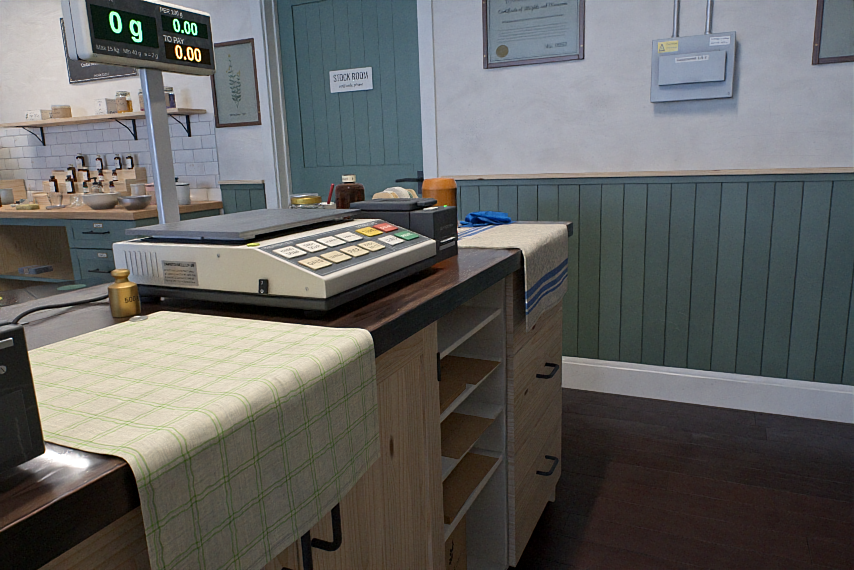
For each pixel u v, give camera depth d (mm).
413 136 3194
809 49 2328
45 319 913
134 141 3890
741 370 2652
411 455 998
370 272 928
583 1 2609
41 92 4174
